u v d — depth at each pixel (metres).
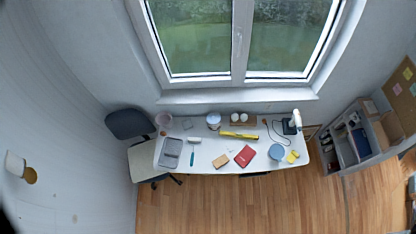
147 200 1.308
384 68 0.614
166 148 0.947
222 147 0.969
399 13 0.233
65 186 0.473
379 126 0.645
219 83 0.948
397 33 0.342
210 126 0.995
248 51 0.758
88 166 0.758
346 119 1.105
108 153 1.038
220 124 1.024
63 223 0.298
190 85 0.961
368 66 0.637
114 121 0.962
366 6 0.330
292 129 0.969
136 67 0.714
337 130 1.333
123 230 0.877
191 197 1.357
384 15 0.311
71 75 0.667
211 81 0.931
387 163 1.131
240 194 1.360
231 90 0.993
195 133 1.042
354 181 1.185
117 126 1.012
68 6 0.326
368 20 0.385
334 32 0.587
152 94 0.922
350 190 1.128
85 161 0.739
